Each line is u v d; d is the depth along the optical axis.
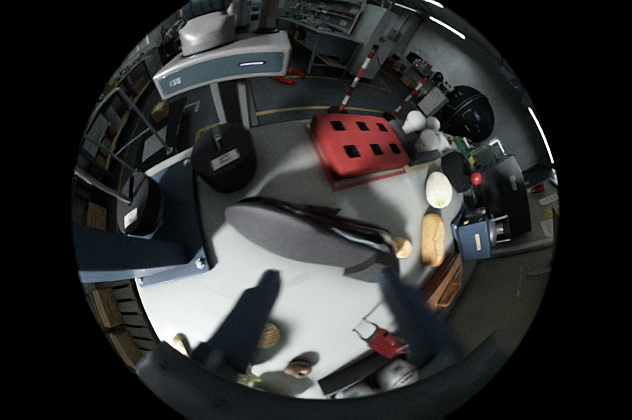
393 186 0.321
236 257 0.207
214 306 0.174
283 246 0.185
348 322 0.222
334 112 1.391
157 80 0.099
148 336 0.329
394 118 1.714
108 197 0.492
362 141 0.279
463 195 0.462
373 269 0.184
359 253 0.180
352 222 0.205
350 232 0.182
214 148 0.170
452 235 0.362
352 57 1.418
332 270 0.240
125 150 0.655
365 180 0.302
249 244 0.217
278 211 0.148
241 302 0.060
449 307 0.298
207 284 0.181
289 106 1.317
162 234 0.164
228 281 0.194
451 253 0.324
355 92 1.723
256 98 1.251
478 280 0.311
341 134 0.268
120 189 0.600
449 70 1.662
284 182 0.256
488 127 1.203
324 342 0.202
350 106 1.565
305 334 0.200
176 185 0.190
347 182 0.288
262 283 0.079
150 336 0.341
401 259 0.281
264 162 0.255
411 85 2.596
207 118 1.056
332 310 0.222
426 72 2.005
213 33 0.091
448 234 0.355
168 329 0.123
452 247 0.350
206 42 0.103
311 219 0.162
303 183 0.264
